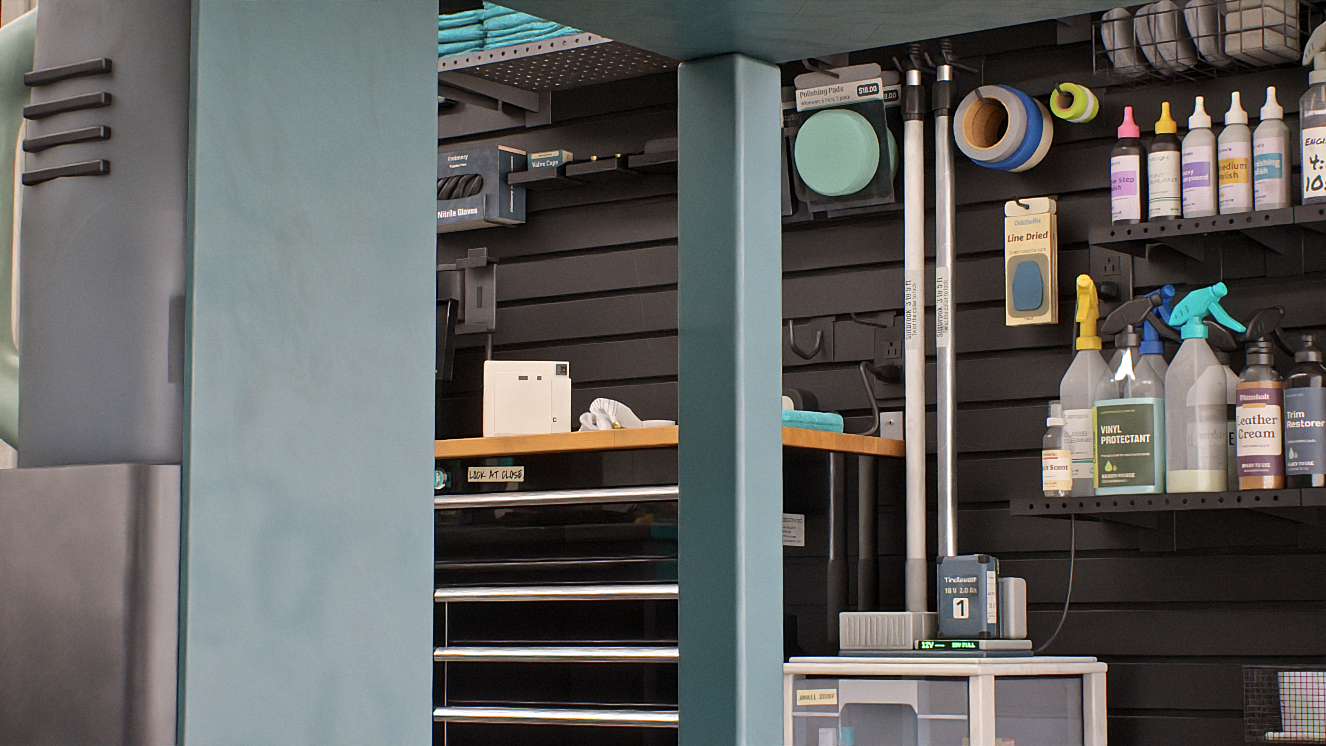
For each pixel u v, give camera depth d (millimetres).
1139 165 3620
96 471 713
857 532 3792
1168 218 3579
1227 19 3561
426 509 778
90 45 753
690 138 888
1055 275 3780
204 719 701
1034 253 3781
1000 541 3845
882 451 3835
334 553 746
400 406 772
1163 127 3604
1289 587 3565
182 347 738
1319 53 3439
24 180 761
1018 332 3856
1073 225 3815
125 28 750
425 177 787
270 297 731
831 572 3729
